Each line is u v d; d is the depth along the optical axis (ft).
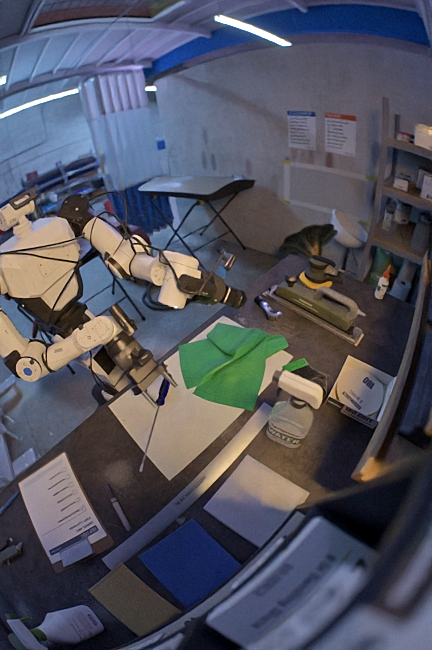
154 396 2.301
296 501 1.470
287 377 1.314
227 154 7.609
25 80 7.344
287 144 5.923
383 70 2.347
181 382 2.383
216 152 7.838
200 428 2.026
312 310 2.684
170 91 6.728
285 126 5.503
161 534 1.404
